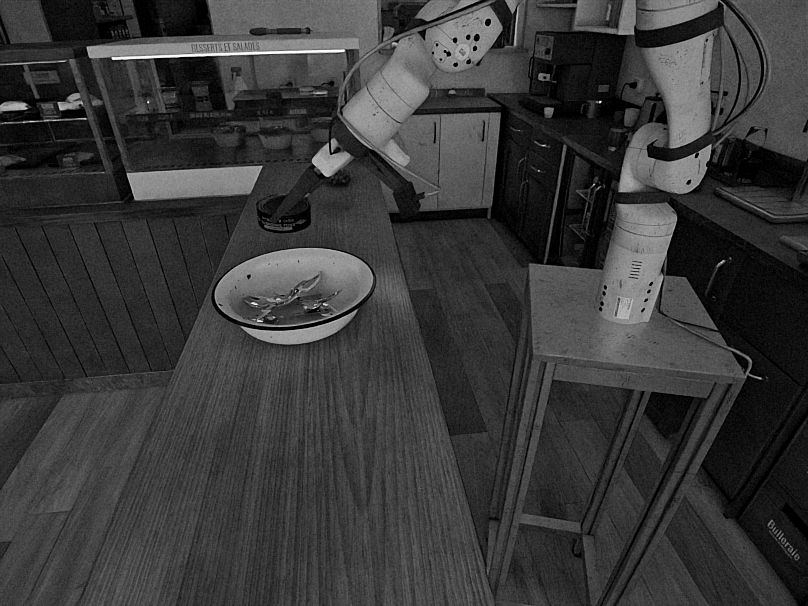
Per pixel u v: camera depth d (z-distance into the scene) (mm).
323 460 573
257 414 638
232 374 708
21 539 1564
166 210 1724
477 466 1823
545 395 806
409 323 819
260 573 457
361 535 491
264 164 1778
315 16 3374
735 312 1495
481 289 2958
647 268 768
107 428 1994
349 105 620
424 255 3363
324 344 770
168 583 448
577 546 1476
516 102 3433
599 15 2514
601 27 2299
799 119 1836
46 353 2010
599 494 1325
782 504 1415
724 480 1588
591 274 984
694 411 790
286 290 908
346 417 633
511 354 2407
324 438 602
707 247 1594
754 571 1458
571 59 2851
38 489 1734
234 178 1792
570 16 3582
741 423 1499
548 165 2810
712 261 1584
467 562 465
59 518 1633
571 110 3022
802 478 1341
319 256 907
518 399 1195
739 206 1639
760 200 1618
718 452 1608
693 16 535
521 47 3646
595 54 2852
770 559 1469
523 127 3148
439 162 3591
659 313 858
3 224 1670
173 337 2049
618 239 775
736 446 1526
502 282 3030
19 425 2006
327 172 633
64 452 1883
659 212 734
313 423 624
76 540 1565
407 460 572
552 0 3297
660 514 920
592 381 773
